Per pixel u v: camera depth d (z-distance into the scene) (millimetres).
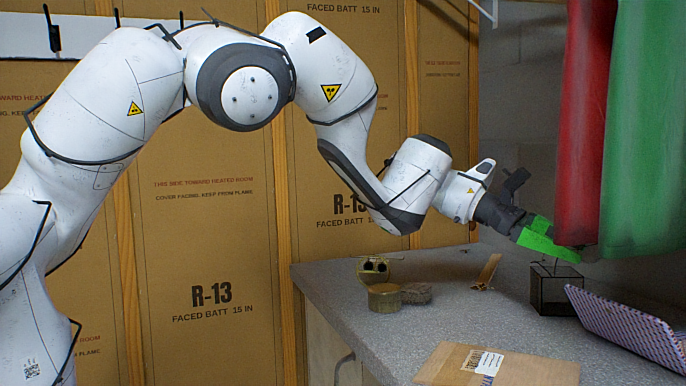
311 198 1437
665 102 570
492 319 951
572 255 813
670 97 571
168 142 1301
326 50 657
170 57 583
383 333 902
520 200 1416
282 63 598
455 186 910
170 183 1313
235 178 1365
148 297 1328
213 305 1381
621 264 1112
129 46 557
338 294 1128
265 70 571
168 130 1298
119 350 1319
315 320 1334
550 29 1262
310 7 1382
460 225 1602
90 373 1302
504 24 1429
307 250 1450
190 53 605
